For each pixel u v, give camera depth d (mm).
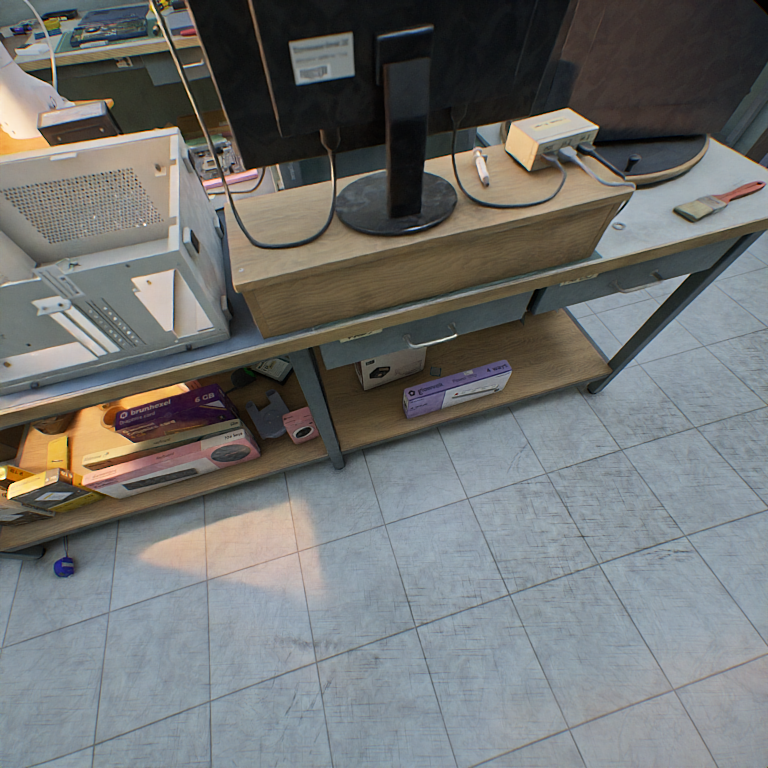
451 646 1003
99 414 1275
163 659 1027
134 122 2304
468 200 578
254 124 462
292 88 416
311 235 553
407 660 992
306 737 923
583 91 738
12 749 946
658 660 967
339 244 537
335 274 542
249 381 1296
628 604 1034
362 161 737
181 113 2328
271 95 419
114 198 694
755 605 1020
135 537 1208
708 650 974
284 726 937
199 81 2229
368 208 563
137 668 1020
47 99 1025
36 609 1114
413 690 959
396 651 1004
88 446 1210
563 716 919
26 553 1136
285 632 1042
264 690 976
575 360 1282
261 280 509
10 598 1135
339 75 416
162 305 644
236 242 554
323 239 545
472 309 718
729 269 1704
